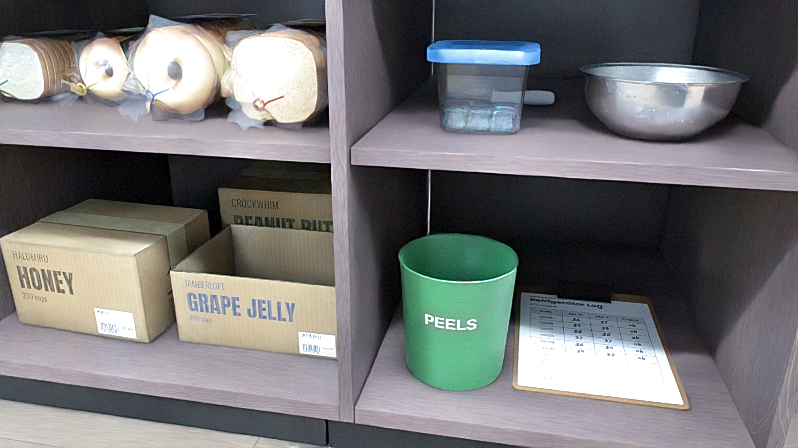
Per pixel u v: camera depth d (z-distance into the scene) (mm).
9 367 905
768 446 713
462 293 777
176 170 1462
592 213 1303
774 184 620
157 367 890
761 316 753
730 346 849
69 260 928
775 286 720
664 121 687
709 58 1048
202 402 935
